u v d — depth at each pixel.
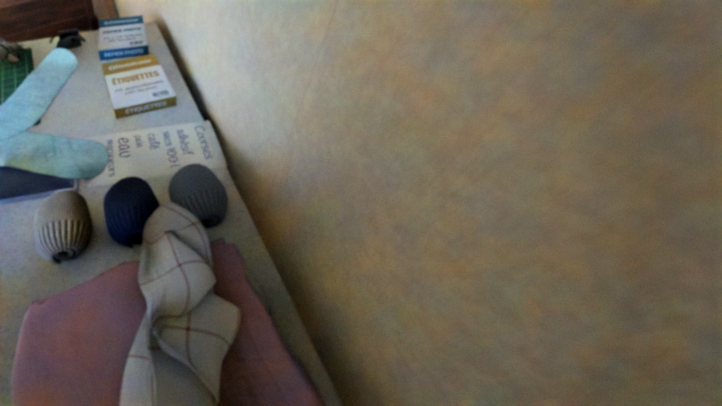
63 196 0.366
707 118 0.085
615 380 0.113
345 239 0.247
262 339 0.257
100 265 0.356
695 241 0.091
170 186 0.384
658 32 0.090
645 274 0.101
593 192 0.109
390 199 0.196
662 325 0.100
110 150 0.480
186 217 0.284
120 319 0.273
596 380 0.118
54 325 0.270
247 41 0.347
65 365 0.250
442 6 0.145
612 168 0.103
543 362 0.133
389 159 0.191
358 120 0.209
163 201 0.411
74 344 0.260
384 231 0.206
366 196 0.216
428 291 0.182
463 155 0.148
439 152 0.159
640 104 0.095
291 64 0.273
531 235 0.129
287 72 0.281
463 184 0.151
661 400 0.103
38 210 0.358
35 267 0.360
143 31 0.697
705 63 0.084
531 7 0.115
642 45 0.093
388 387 0.232
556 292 0.124
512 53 0.123
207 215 0.347
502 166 0.134
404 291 0.199
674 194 0.093
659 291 0.099
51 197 0.367
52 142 0.498
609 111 0.102
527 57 0.119
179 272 0.240
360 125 0.208
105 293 0.286
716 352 0.091
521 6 0.118
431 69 0.155
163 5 0.745
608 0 0.097
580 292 0.117
